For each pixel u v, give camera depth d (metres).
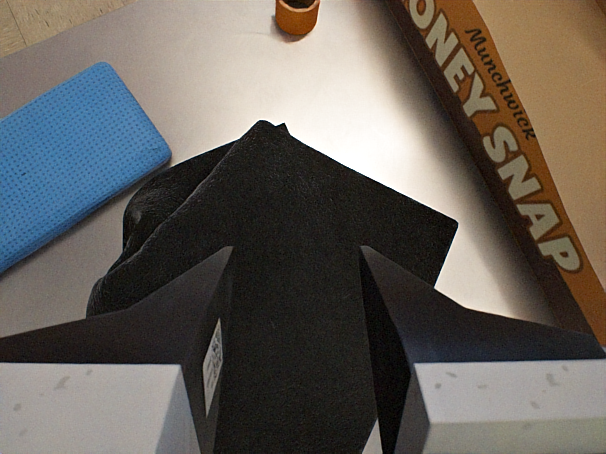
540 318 0.251
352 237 0.249
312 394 0.230
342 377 0.233
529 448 0.066
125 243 0.238
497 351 0.076
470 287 0.251
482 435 0.063
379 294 0.100
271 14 0.277
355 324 0.240
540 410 0.063
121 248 0.240
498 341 0.078
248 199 0.237
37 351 0.075
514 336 0.079
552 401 0.064
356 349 0.237
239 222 0.237
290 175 0.247
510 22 0.289
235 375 0.228
